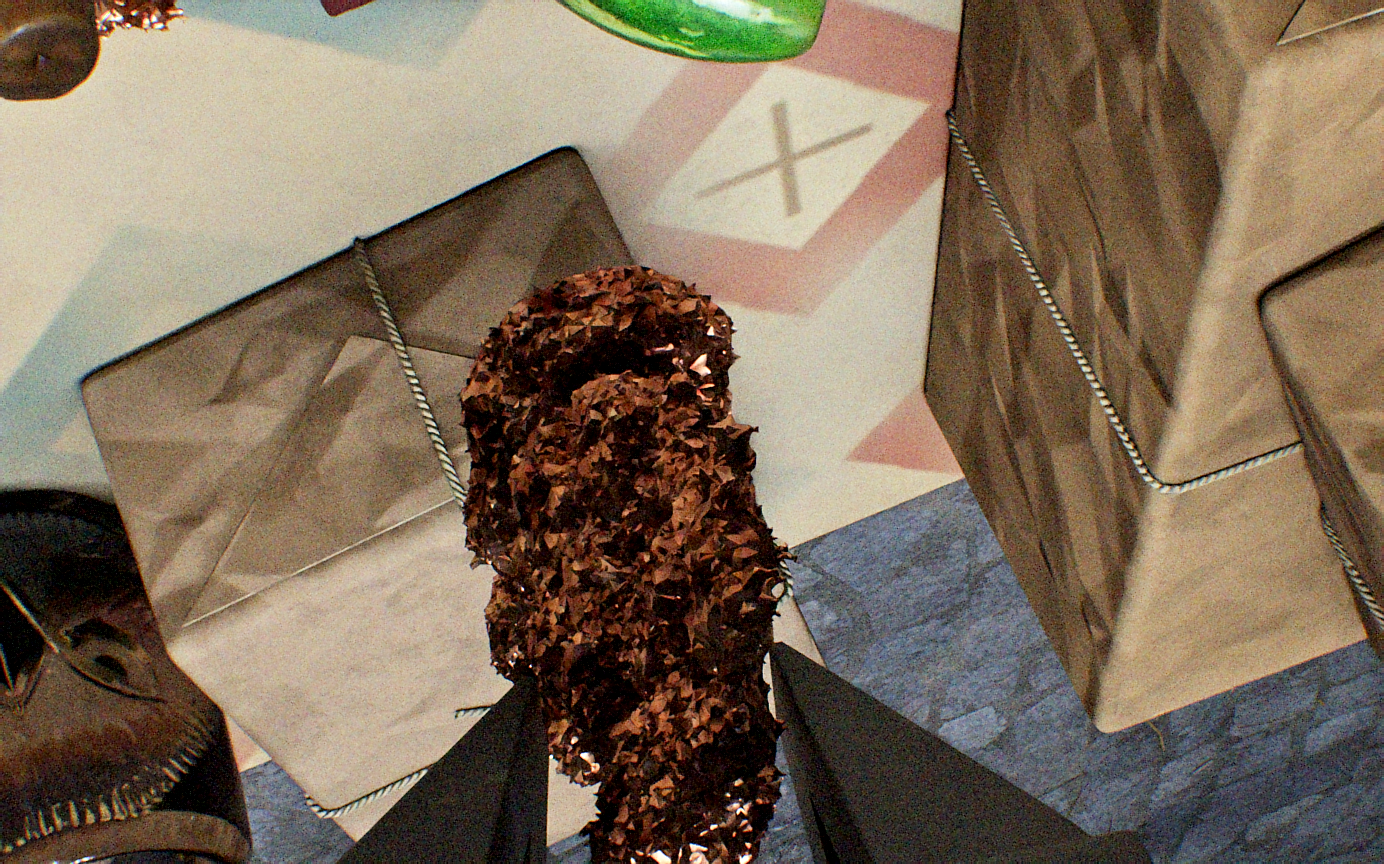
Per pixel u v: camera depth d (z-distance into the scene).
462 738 0.280
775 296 0.697
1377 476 0.526
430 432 0.588
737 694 0.257
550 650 0.291
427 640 0.614
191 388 0.609
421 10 0.563
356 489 0.588
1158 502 0.614
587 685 0.278
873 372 0.744
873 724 0.271
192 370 0.611
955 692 2.945
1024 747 3.138
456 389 0.593
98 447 0.612
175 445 0.603
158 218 0.585
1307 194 0.527
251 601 0.583
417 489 0.584
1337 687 3.348
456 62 0.580
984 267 0.672
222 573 0.586
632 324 0.304
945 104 0.657
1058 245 0.617
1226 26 0.498
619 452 0.282
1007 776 3.192
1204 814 3.536
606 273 0.308
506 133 0.605
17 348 0.602
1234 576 0.658
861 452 0.777
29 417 0.623
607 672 0.278
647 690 0.274
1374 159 0.525
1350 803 3.715
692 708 0.259
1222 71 0.504
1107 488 0.639
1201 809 3.518
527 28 0.580
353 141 0.588
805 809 0.286
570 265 0.601
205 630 0.583
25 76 0.301
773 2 0.506
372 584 0.586
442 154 0.603
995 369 0.690
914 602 2.733
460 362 0.595
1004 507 0.721
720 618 0.253
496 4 0.570
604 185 0.633
